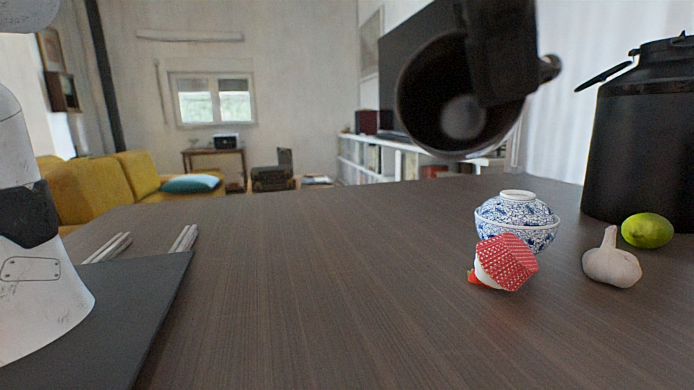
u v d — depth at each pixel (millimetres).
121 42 3921
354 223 654
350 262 479
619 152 580
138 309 329
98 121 4044
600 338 305
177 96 4223
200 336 324
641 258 465
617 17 808
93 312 326
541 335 311
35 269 280
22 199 269
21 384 237
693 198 534
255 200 864
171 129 4282
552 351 290
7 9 283
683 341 298
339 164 4954
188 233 565
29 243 274
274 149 4699
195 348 307
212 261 497
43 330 279
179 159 4392
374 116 3760
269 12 4273
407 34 2829
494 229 438
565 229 588
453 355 289
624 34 798
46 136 3127
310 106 4694
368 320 342
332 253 513
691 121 509
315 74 4610
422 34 2576
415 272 443
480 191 892
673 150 527
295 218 698
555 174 1024
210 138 4435
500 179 1044
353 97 4832
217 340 318
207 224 675
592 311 346
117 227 673
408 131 201
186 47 4113
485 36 143
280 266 473
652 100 531
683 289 383
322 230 619
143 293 359
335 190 955
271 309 367
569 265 450
